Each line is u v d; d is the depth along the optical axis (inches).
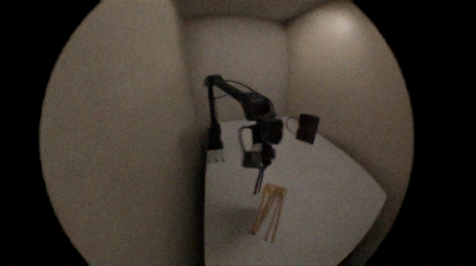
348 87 22.16
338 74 24.63
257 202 19.41
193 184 38.16
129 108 10.93
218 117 64.47
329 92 32.45
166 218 14.81
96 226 2.63
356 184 14.83
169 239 12.70
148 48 13.23
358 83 17.00
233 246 12.20
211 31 41.34
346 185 16.24
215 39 44.01
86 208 2.56
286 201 18.33
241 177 25.99
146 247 7.06
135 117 12.30
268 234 12.97
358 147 22.03
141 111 13.81
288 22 35.35
